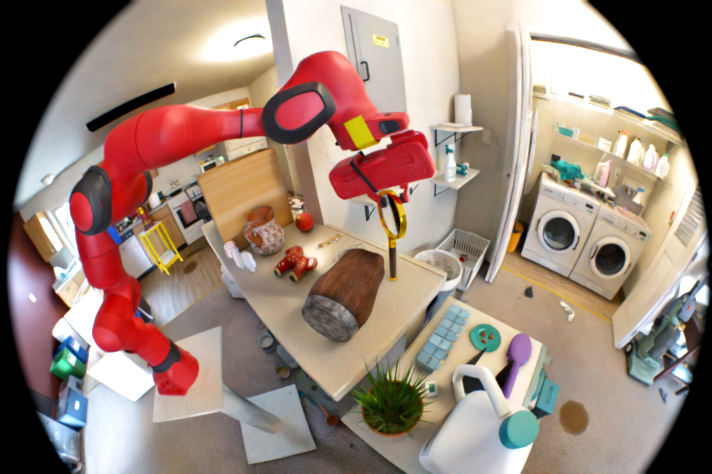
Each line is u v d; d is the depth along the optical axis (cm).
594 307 121.3
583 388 79.5
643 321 61.9
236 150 290.6
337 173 38.5
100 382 105.5
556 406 80.0
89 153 130.1
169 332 163.9
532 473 56.5
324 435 98.9
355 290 39.6
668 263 43.3
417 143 31.0
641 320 62.9
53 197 97.3
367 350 42.5
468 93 116.0
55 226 113.0
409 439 34.9
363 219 99.8
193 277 232.0
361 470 81.6
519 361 39.6
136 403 99.9
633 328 69.7
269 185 75.7
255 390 122.1
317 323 41.5
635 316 71.6
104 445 58.4
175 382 46.1
